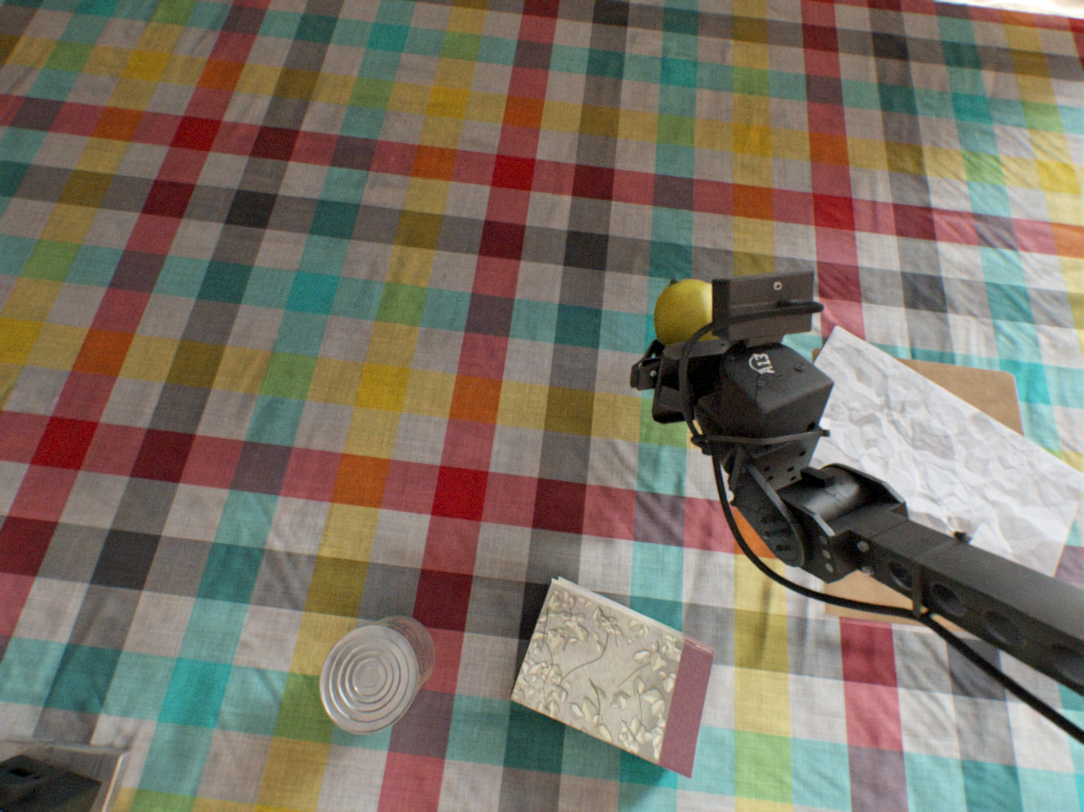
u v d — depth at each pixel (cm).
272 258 62.8
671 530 54.1
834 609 52.0
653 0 79.4
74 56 71.9
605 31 76.9
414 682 41.1
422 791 46.2
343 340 59.7
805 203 68.1
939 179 70.2
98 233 63.1
